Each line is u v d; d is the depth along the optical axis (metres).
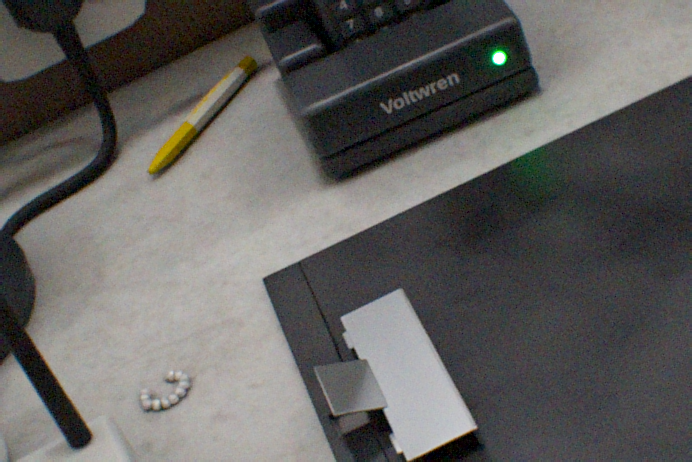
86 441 0.508
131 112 0.757
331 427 0.521
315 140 0.626
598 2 0.683
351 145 0.632
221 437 0.542
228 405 0.554
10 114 0.776
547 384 0.500
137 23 0.773
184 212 0.667
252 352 0.573
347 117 0.623
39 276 0.669
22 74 0.729
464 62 0.622
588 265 0.539
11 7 0.688
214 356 0.580
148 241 0.659
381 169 0.639
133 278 0.641
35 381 0.491
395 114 0.628
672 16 0.652
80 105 0.786
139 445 0.554
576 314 0.522
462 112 0.635
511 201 0.585
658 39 0.642
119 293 0.636
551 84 0.644
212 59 0.771
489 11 0.628
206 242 0.642
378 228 0.602
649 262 0.529
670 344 0.494
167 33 0.781
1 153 0.774
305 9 0.671
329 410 0.528
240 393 0.557
